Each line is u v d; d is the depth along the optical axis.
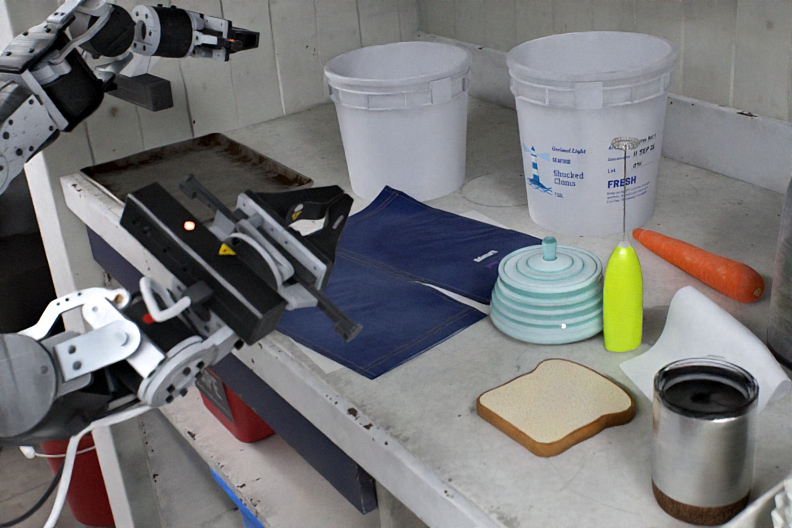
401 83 1.277
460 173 1.394
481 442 0.870
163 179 1.528
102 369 0.717
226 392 1.459
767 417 0.867
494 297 1.023
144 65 1.138
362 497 1.003
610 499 0.789
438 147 1.339
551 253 1.004
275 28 1.719
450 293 1.120
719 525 0.753
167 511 1.869
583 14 1.511
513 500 0.798
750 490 0.755
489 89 1.727
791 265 0.885
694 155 1.390
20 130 1.003
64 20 1.051
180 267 0.654
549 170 1.205
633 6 1.424
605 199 1.198
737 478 0.732
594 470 0.823
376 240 1.257
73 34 1.099
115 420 0.697
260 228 0.750
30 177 1.688
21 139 1.006
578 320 0.979
